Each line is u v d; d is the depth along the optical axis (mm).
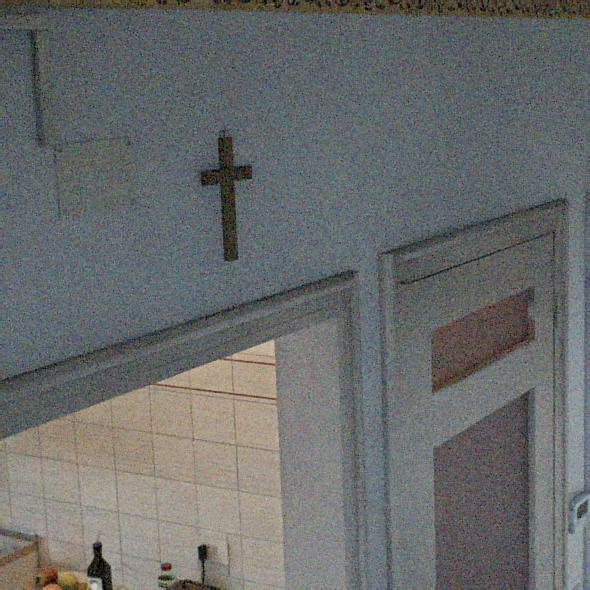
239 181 1950
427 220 2509
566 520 3265
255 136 1978
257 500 3782
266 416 3706
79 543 4190
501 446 2941
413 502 2526
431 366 2551
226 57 1897
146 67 1741
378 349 2374
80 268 1657
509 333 2932
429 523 2597
